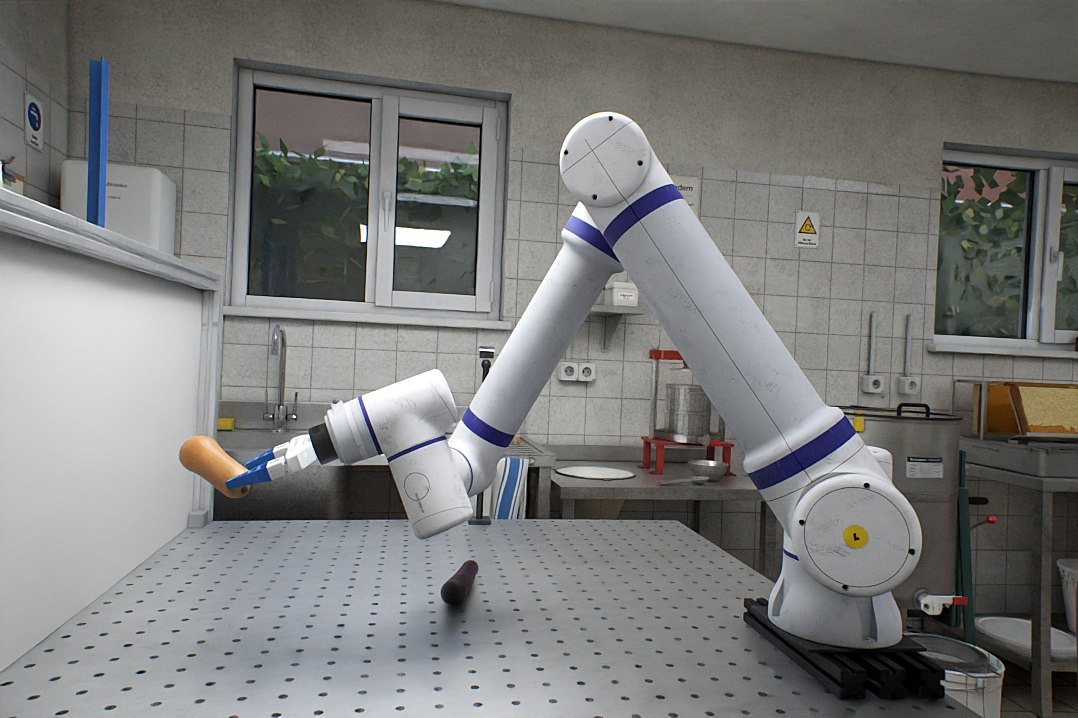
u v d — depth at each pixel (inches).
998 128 134.49
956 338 137.55
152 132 106.05
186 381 72.25
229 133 108.09
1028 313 141.53
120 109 105.22
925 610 98.74
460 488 48.29
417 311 117.40
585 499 102.51
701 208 123.16
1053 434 117.71
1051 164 141.20
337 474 91.10
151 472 63.69
